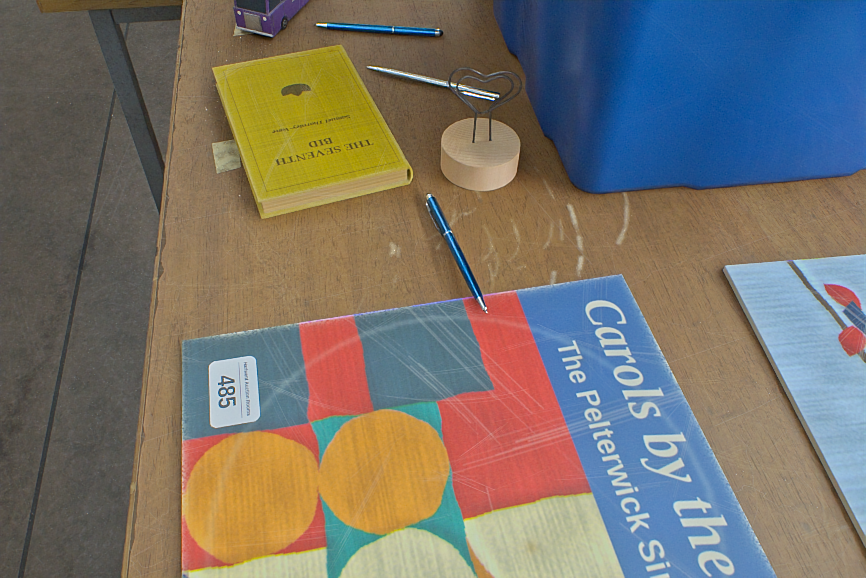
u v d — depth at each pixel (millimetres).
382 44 743
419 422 456
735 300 535
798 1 462
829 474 445
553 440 450
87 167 1691
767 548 416
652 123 539
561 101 583
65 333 1385
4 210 1593
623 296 527
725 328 518
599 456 444
